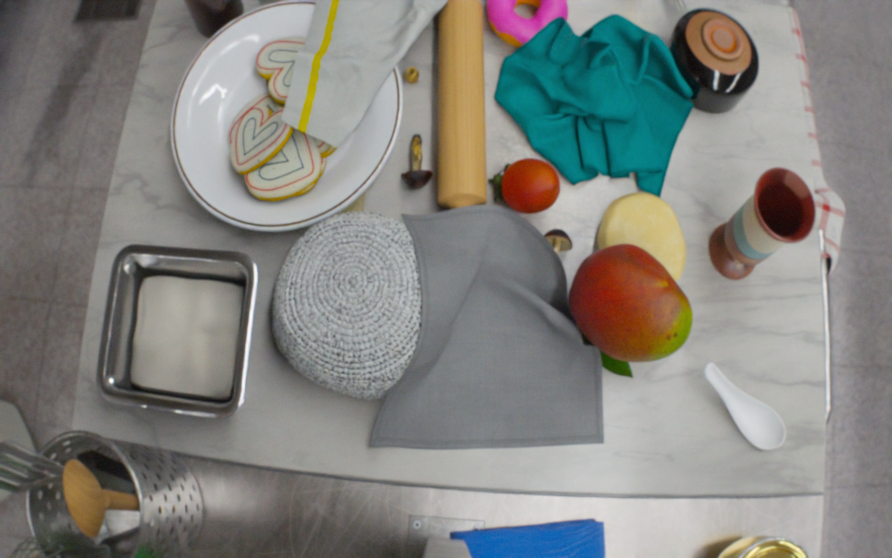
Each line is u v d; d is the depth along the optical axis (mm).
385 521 718
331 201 759
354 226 707
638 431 739
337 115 791
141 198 806
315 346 679
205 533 712
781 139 825
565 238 759
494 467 731
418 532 711
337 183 773
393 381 696
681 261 760
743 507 716
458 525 713
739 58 776
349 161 789
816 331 764
